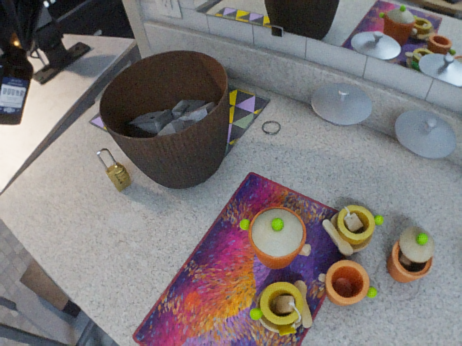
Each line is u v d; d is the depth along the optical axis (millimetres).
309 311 387
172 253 479
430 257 371
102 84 832
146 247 489
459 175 487
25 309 1091
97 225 524
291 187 519
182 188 535
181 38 698
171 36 712
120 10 2082
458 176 486
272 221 383
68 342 1007
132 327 419
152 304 436
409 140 408
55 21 774
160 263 471
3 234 1573
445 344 348
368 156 535
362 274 382
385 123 539
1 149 699
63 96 781
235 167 557
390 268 400
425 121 398
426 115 429
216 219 501
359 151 543
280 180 530
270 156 562
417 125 416
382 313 386
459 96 433
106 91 478
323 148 557
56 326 1044
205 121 412
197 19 653
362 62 503
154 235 500
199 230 496
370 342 368
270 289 392
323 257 443
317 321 394
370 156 534
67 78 829
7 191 597
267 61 604
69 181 589
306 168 537
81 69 844
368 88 510
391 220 461
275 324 392
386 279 411
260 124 609
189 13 652
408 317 377
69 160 622
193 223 504
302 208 493
